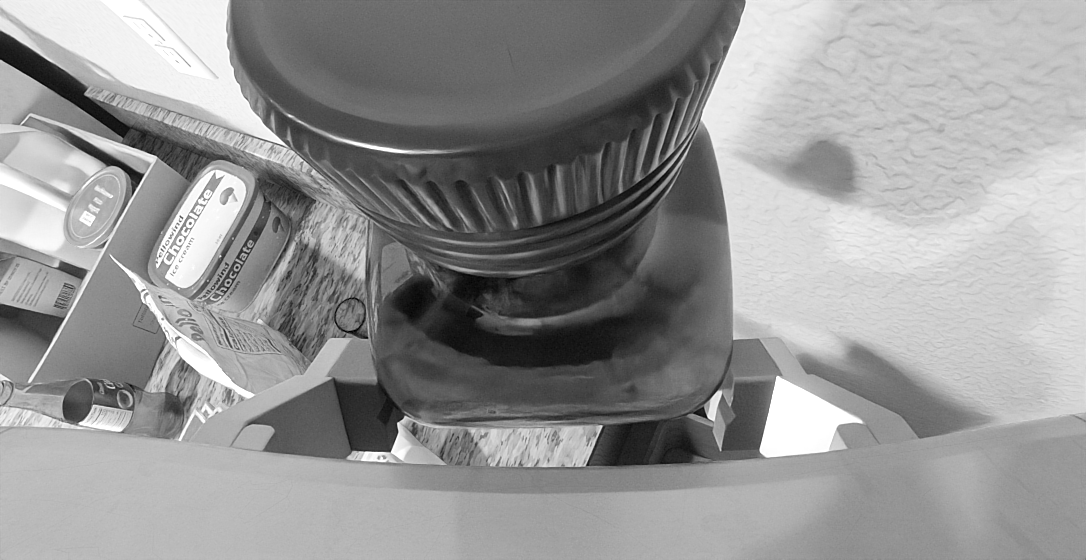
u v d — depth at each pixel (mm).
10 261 565
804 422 92
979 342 328
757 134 246
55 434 59
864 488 57
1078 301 232
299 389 89
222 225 542
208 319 409
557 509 56
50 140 565
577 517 55
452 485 59
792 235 317
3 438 58
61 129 609
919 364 413
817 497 56
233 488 54
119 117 722
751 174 278
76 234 525
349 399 96
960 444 63
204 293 534
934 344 365
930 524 50
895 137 203
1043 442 61
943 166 203
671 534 53
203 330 389
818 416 90
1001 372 354
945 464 59
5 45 678
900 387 487
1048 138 159
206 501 52
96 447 57
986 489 54
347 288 605
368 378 95
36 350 570
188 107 582
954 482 56
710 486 59
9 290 568
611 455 1060
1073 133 151
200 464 57
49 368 460
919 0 141
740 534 52
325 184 560
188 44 397
